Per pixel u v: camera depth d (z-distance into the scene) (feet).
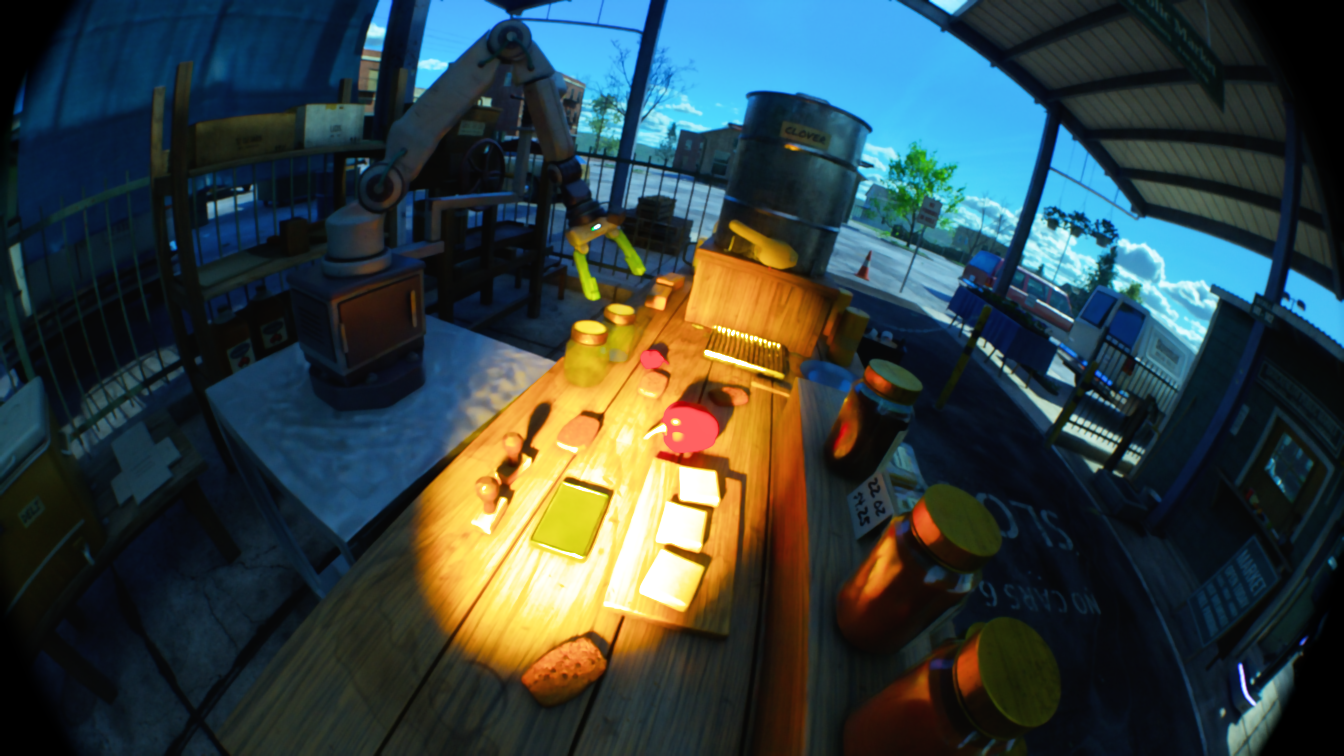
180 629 1.711
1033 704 0.335
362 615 0.934
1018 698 0.351
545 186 8.043
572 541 1.384
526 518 1.464
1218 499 4.156
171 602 1.846
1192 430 5.953
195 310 2.136
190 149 1.680
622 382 2.467
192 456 2.282
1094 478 7.994
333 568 2.881
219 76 2.959
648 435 1.962
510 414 1.980
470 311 9.285
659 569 1.276
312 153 2.894
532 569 1.278
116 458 1.646
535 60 1.626
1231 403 3.901
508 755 0.732
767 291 3.262
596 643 1.097
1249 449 3.233
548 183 8.006
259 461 1.399
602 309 10.927
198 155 1.727
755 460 2.065
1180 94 4.473
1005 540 5.666
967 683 0.415
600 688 0.972
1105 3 4.544
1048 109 13.638
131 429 1.985
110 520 1.223
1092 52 7.554
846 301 3.872
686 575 1.273
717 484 1.698
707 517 1.595
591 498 1.584
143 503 1.593
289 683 0.642
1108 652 3.211
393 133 1.506
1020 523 6.137
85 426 1.822
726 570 1.380
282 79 4.372
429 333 2.752
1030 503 6.784
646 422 2.164
